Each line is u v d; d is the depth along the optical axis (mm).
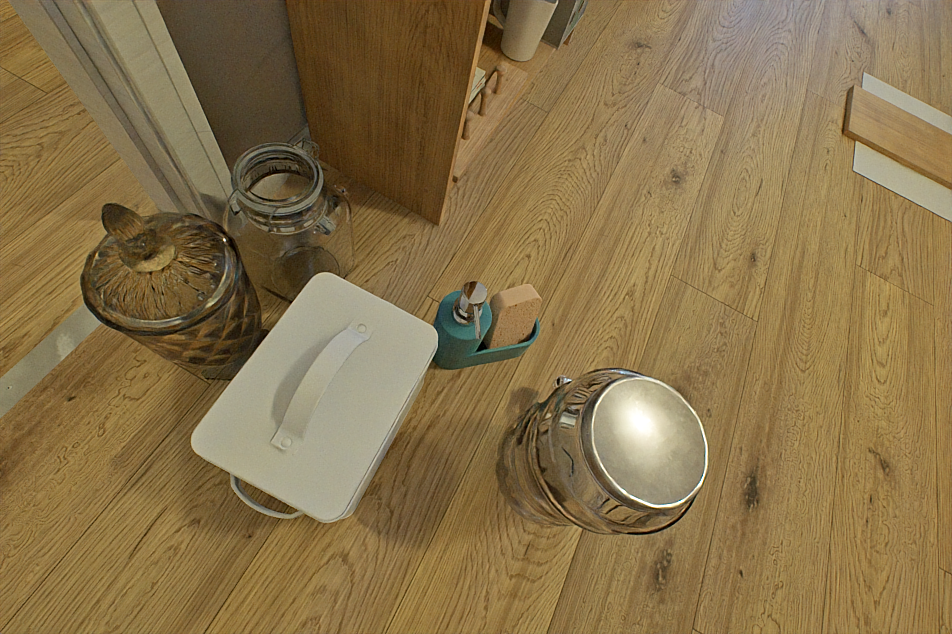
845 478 788
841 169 1158
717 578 677
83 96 544
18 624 512
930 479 820
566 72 1112
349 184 850
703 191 1026
